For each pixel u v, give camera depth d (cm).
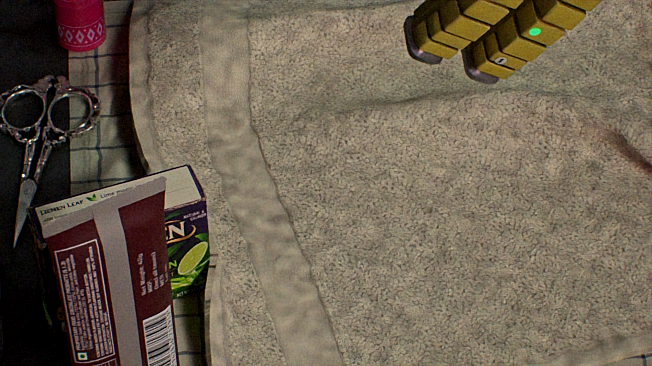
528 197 105.5
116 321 88.9
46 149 107.8
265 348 98.5
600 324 99.6
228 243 103.2
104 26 113.6
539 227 104.1
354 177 106.4
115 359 90.8
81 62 113.0
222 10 113.8
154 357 92.2
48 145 108.0
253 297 100.7
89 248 84.7
